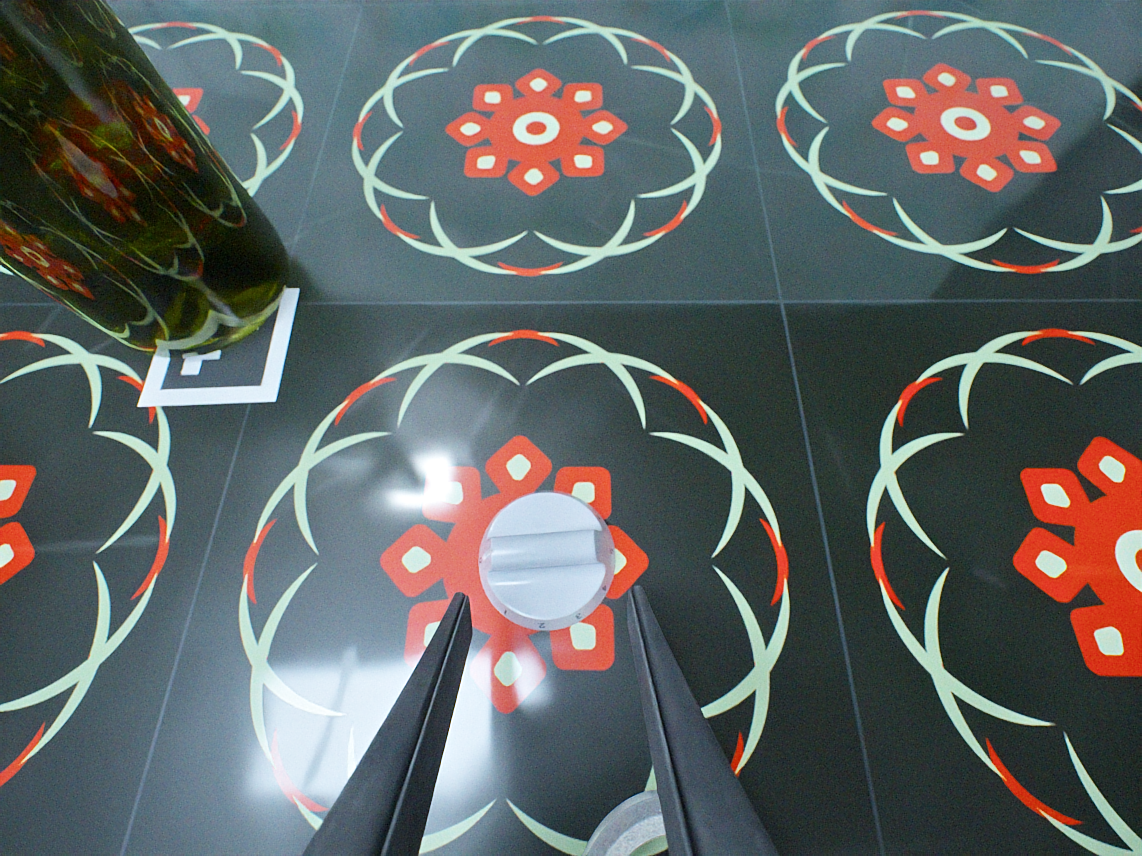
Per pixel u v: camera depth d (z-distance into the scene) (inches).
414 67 11.60
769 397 8.19
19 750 6.46
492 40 11.94
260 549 7.39
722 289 9.04
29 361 8.72
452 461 7.87
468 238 9.60
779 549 7.25
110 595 7.18
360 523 7.52
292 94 11.32
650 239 9.51
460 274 9.28
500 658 6.77
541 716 6.50
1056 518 7.35
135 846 6.05
